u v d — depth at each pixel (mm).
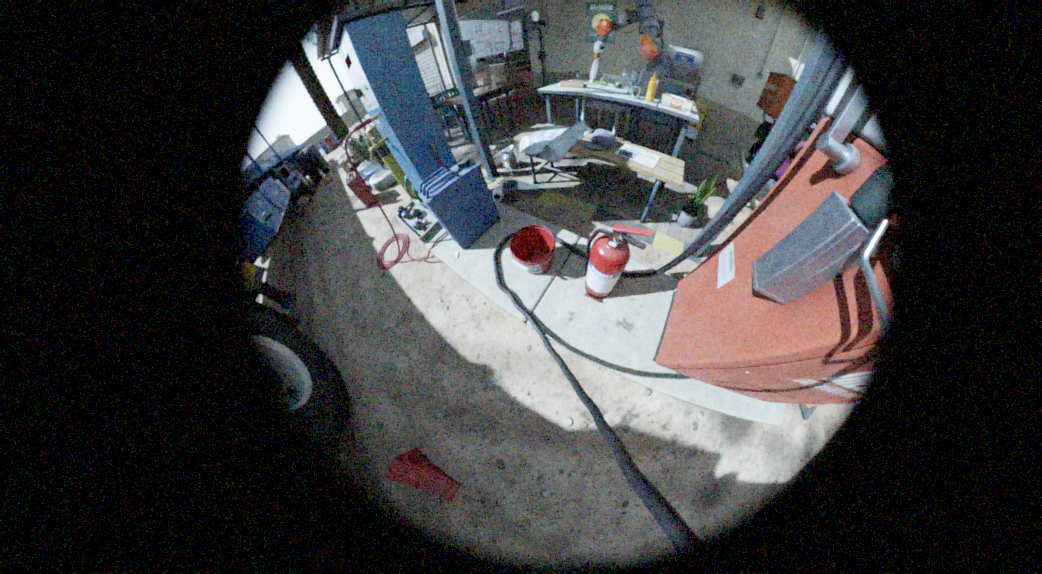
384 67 429
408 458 397
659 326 792
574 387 485
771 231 292
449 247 1084
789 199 247
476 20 3621
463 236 999
